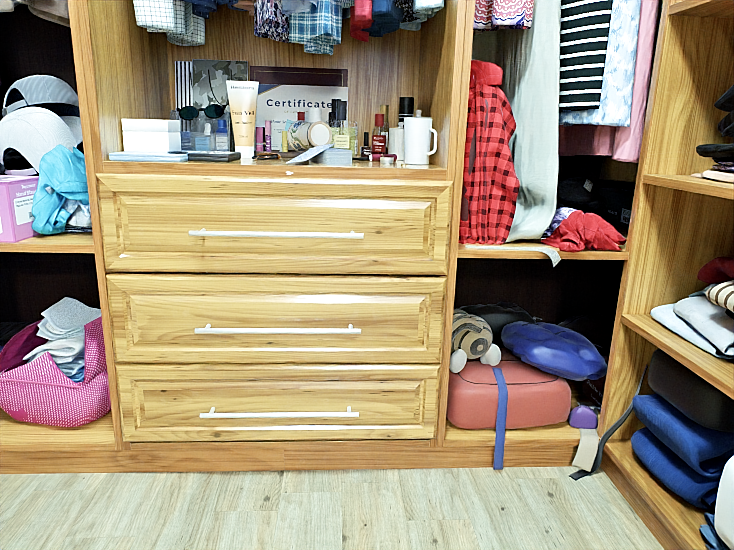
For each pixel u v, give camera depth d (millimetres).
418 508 1315
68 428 1431
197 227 1223
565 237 1305
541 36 1294
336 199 1232
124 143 1295
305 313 1292
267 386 1337
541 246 1363
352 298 1293
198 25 1471
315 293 1286
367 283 1281
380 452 1448
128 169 1200
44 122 1344
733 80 1232
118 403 1344
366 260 1266
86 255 1780
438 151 1354
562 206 1585
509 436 1453
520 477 1444
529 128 1354
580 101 1368
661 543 1216
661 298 1361
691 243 1328
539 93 1318
